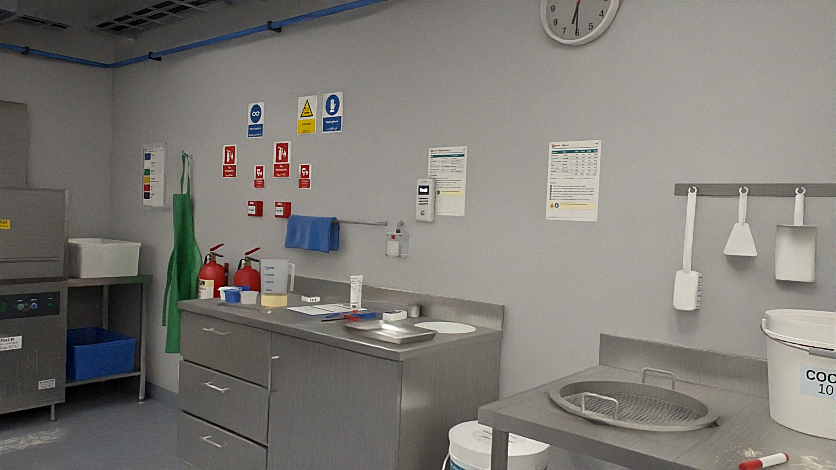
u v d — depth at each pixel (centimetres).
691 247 207.8
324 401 237.9
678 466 124.0
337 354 233.3
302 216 332.1
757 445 135.8
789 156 196.4
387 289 298.8
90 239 464.2
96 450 352.5
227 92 389.6
